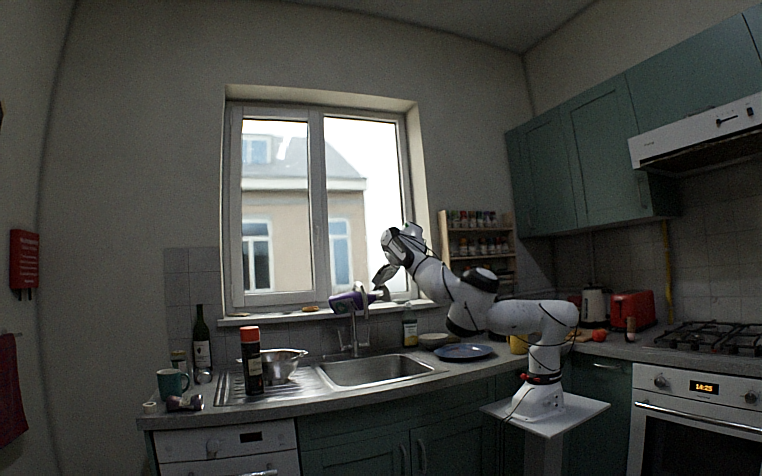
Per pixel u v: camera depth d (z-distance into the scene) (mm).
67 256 1302
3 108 945
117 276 1382
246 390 1102
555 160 1881
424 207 2014
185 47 1580
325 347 1684
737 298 1180
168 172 1509
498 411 1142
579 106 1677
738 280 1179
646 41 1514
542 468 1040
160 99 1518
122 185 1425
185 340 1457
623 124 1450
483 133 2193
